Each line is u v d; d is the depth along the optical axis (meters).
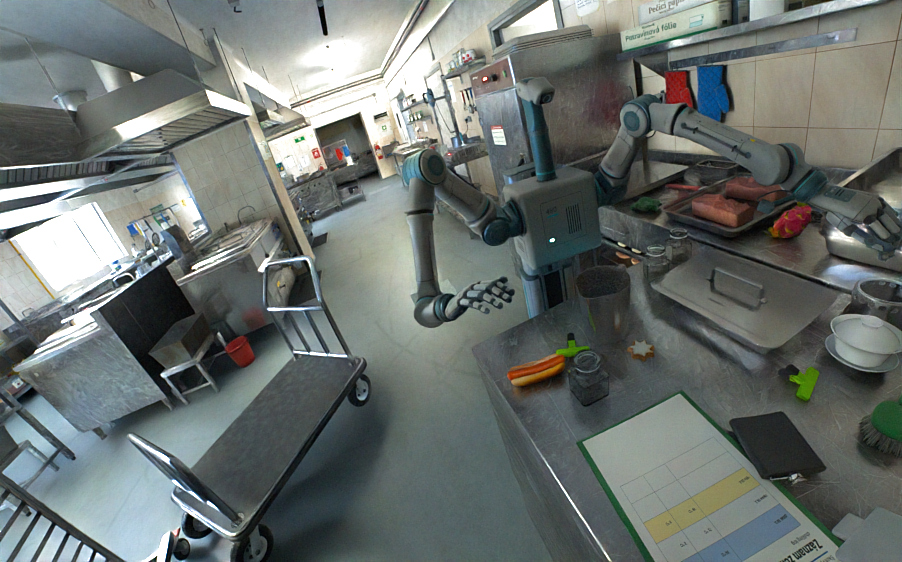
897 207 0.555
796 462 0.382
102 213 6.626
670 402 0.551
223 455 1.517
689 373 0.591
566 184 0.964
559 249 1.039
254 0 2.894
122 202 7.406
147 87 2.368
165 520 1.555
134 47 2.217
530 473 0.725
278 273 3.500
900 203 0.652
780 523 0.346
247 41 3.788
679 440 0.487
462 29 3.507
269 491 1.272
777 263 0.765
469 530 1.220
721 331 0.640
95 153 2.223
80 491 1.893
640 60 1.452
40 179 2.272
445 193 0.876
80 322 2.310
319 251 5.370
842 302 0.593
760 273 0.700
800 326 0.540
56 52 2.234
